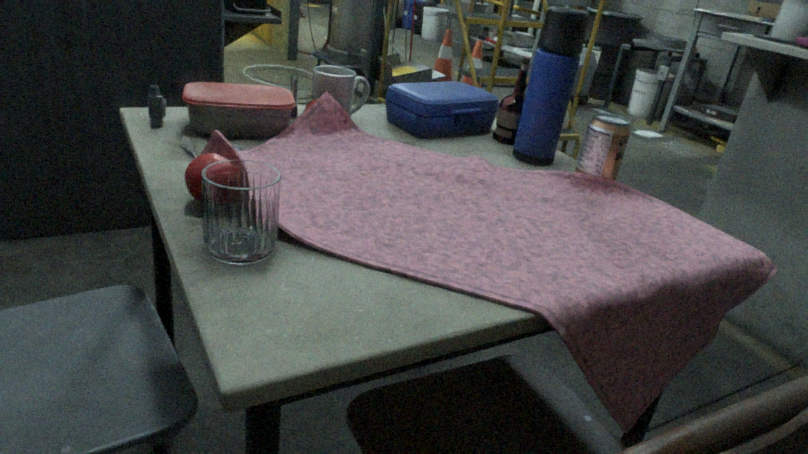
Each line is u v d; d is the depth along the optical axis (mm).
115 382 818
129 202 2048
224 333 509
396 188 844
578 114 4596
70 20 1725
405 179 878
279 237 676
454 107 1090
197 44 1928
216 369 469
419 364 613
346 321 548
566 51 947
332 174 856
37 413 752
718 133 4656
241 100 939
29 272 1772
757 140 1922
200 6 1881
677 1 4893
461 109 1102
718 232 849
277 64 4753
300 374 479
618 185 923
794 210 1845
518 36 6108
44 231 1952
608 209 877
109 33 1790
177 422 771
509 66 6128
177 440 1291
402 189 843
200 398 1410
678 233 825
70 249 1915
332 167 882
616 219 845
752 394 1712
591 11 5055
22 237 1926
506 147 1106
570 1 5341
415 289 615
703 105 4290
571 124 3127
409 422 825
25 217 1904
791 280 1875
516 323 593
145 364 857
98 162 1939
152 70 1895
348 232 698
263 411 524
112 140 1930
